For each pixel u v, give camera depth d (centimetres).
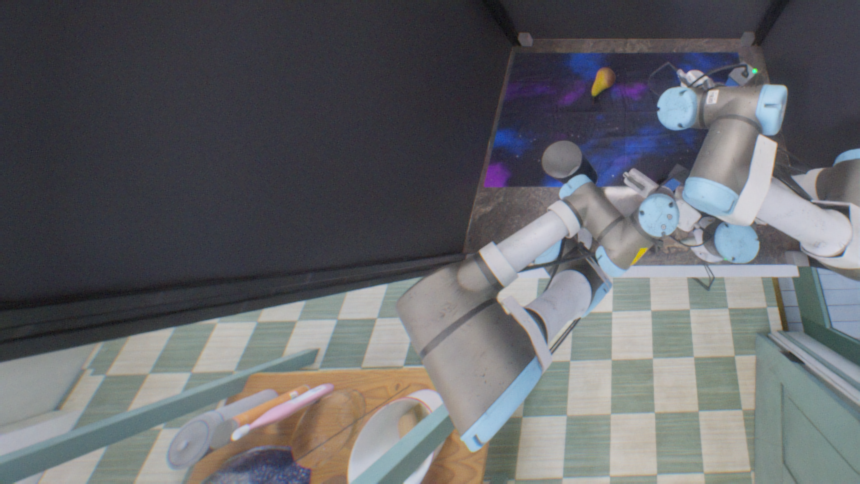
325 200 35.5
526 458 103.7
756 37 85.1
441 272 24.1
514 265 28.3
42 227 18.7
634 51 88.0
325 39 35.6
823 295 108.9
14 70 17.9
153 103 23.0
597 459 103.7
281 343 118.5
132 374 114.0
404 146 47.5
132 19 22.0
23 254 18.1
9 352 16.4
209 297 24.0
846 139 52.2
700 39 90.2
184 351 117.3
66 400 110.5
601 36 88.7
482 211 66.9
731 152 23.6
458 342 21.3
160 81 23.3
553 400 110.8
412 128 49.2
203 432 78.6
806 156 64.7
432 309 22.1
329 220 36.0
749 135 24.5
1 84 17.5
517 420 108.2
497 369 21.2
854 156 30.0
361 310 123.6
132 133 22.0
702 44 89.3
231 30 27.4
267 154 30.0
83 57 20.1
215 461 87.5
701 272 61.6
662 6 77.1
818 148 60.4
